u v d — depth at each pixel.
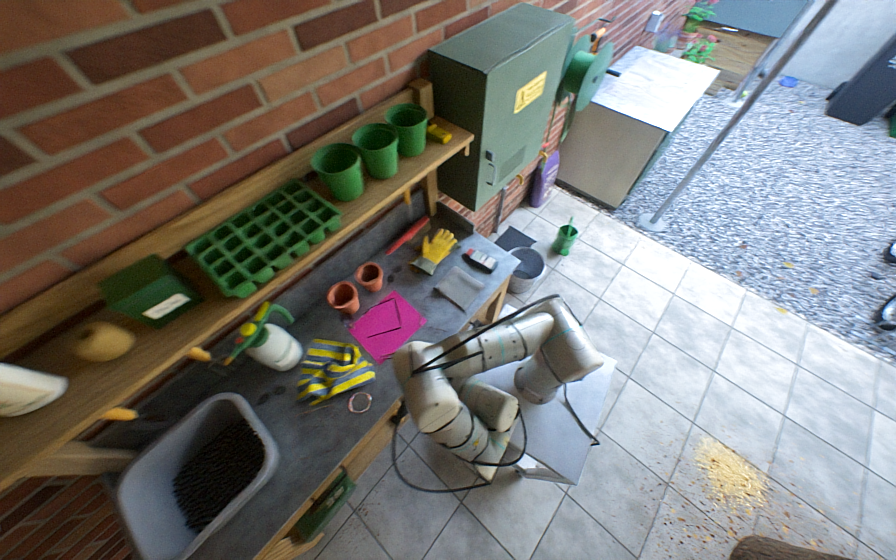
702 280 2.361
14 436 0.586
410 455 1.751
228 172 0.783
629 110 2.197
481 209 2.165
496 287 1.330
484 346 0.702
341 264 1.278
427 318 1.254
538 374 0.906
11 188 0.534
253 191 0.832
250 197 0.834
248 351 0.996
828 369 1.997
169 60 0.595
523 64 1.073
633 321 2.183
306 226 0.818
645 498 1.640
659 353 2.059
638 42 2.782
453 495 1.651
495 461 0.856
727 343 2.093
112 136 0.594
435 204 1.518
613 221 2.687
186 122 0.664
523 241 2.571
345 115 0.945
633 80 2.420
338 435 1.028
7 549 0.893
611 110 2.221
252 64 0.697
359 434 1.030
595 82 1.812
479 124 1.101
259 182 0.830
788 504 1.623
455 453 0.769
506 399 0.831
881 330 2.135
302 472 0.973
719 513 1.604
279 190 0.871
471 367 0.686
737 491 1.654
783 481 1.676
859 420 1.835
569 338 0.764
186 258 0.807
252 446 1.009
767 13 3.323
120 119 0.587
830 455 1.740
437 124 1.124
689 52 3.200
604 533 1.564
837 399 1.898
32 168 0.541
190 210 0.753
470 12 1.101
